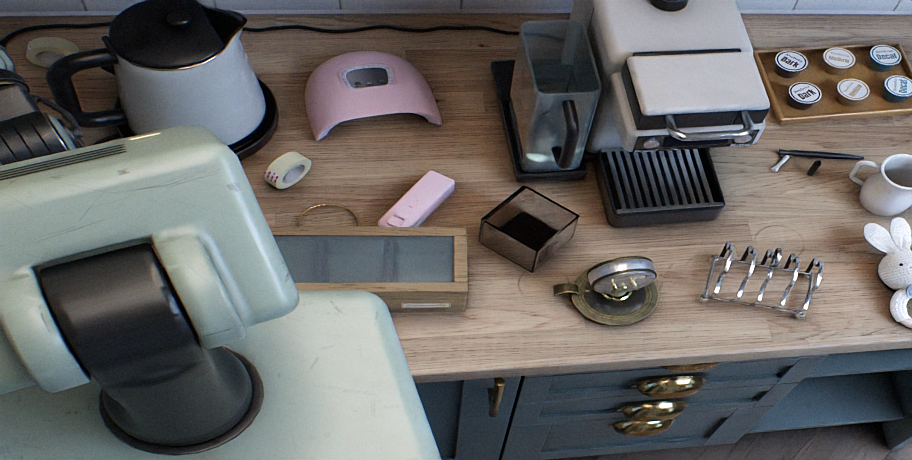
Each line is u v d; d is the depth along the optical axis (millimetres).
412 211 1472
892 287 1562
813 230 1611
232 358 562
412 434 584
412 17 1658
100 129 1472
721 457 2358
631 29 1375
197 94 1352
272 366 586
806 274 1561
